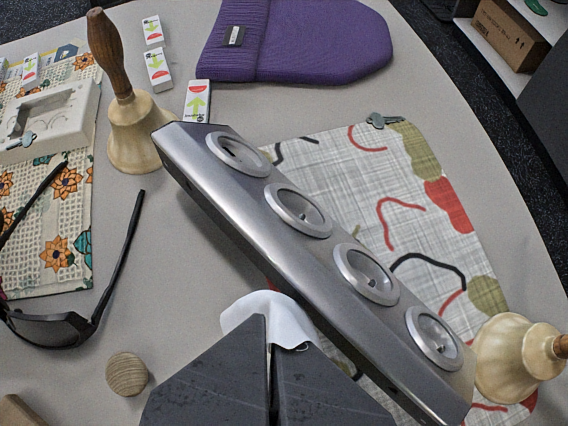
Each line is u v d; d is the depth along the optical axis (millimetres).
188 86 367
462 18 1493
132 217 306
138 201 314
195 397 72
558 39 1003
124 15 457
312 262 222
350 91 384
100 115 368
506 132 1320
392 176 335
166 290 286
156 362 260
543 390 245
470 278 291
